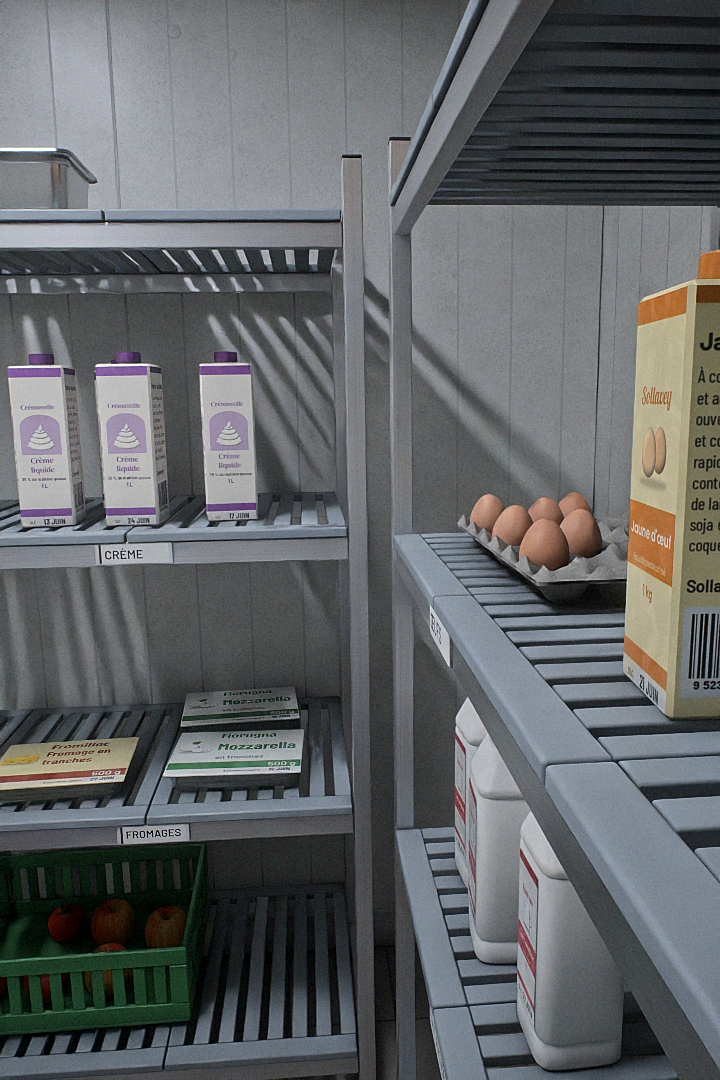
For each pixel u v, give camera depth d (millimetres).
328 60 1356
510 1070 667
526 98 592
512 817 762
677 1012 241
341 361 1397
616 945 290
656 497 410
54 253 1164
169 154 1364
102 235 962
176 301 1406
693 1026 221
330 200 1396
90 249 971
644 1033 704
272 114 1365
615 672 475
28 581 1473
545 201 905
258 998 1288
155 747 1547
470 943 826
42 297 1388
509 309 1452
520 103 602
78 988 1202
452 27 1362
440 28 1361
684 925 247
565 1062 661
